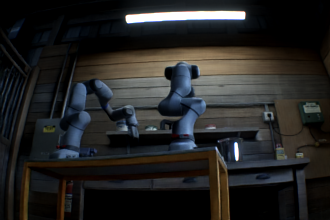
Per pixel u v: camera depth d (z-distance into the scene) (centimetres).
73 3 356.1
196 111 142.6
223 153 191.7
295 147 239.7
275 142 246.1
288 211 212.1
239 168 175.6
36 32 382.7
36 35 378.8
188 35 319.8
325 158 230.6
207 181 178.3
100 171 153.0
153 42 317.9
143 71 297.2
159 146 253.2
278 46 304.7
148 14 264.7
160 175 150.9
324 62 286.1
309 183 222.4
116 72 299.4
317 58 292.3
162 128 245.4
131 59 307.3
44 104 286.4
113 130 264.6
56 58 319.4
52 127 259.3
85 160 129.3
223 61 296.6
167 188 178.0
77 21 372.2
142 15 265.0
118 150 254.0
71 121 160.3
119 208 226.4
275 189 195.5
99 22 365.5
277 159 186.1
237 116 262.5
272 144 245.4
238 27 351.8
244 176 177.8
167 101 146.4
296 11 353.1
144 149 252.8
